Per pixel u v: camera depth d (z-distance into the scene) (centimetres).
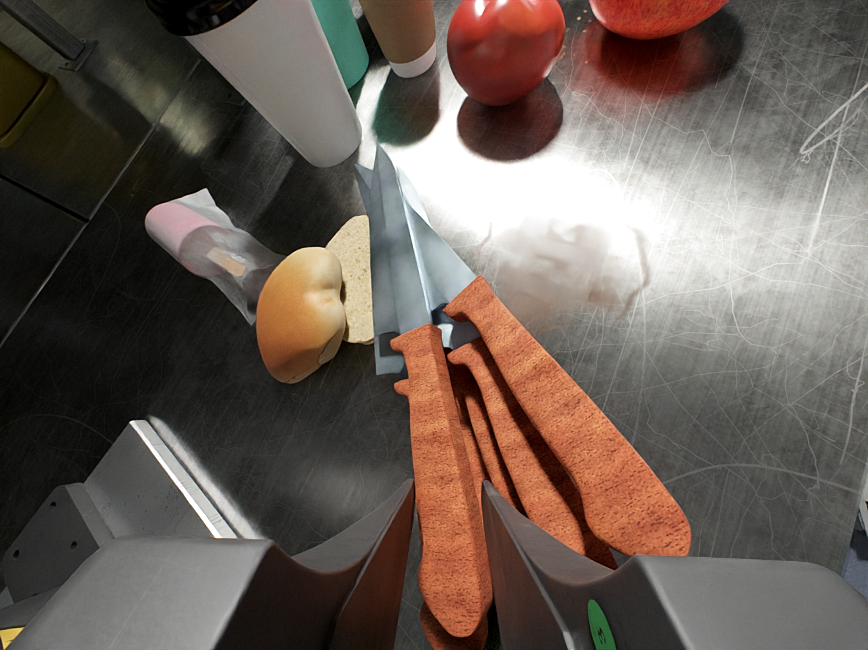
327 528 19.7
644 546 9.4
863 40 19.4
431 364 14.5
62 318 32.0
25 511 26.3
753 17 21.6
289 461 21.5
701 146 20.1
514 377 12.7
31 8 42.4
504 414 13.9
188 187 32.6
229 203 30.3
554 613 5.2
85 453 26.4
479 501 16.6
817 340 16.0
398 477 19.4
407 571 17.9
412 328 16.3
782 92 19.8
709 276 18.0
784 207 18.0
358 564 6.3
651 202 20.0
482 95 22.5
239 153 32.0
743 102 20.2
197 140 34.4
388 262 18.6
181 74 39.0
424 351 14.8
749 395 16.1
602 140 22.0
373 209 20.7
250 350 24.9
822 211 17.4
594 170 21.6
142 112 39.0
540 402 12.0
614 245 19.8
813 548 14.0
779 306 16.8
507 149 23.8
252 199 29.6
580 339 18.8
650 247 19.3
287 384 23.2
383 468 19.8
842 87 18.9
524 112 24.4
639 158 21.0
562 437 11.3
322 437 21.4
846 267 16.5
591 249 20.0
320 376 22.7
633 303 18.6
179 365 26.4
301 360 19.4
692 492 15.6
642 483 9.8
